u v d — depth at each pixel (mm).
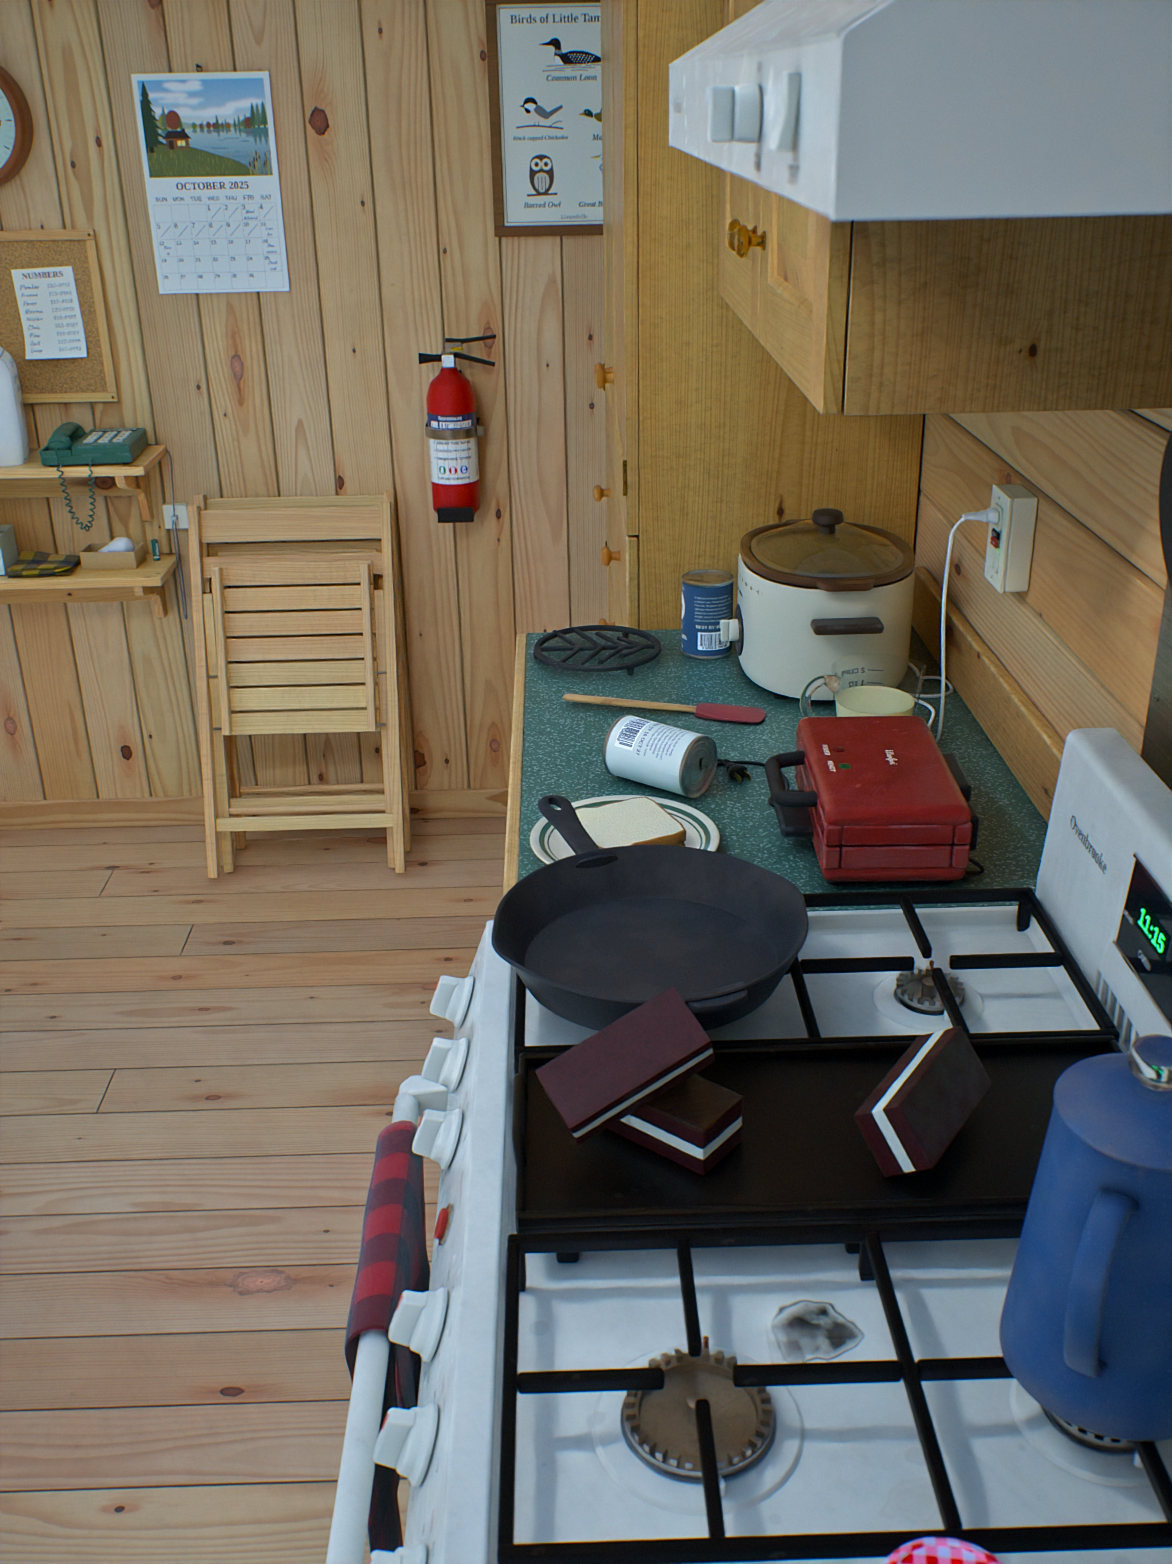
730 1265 1076
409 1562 881
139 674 3622
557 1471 918
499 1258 1064
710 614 2145
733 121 686
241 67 3080
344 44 3067
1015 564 1760
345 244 3227
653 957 1357
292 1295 2294
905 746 1643
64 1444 2048
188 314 3279
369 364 3332
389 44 3069
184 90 3091
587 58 3081
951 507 2115
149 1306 2279
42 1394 2128
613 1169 1108
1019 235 1249
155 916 3362
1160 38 497
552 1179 1099
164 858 3618
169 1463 2016
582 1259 1084
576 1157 1121
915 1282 1057
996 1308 1033
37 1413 2097
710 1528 827
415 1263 1331
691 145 1017
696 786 1752
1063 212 519
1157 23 495
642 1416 945
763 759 1849
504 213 3201
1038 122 507
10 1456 2031
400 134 3140
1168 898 1186
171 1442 2048
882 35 494
